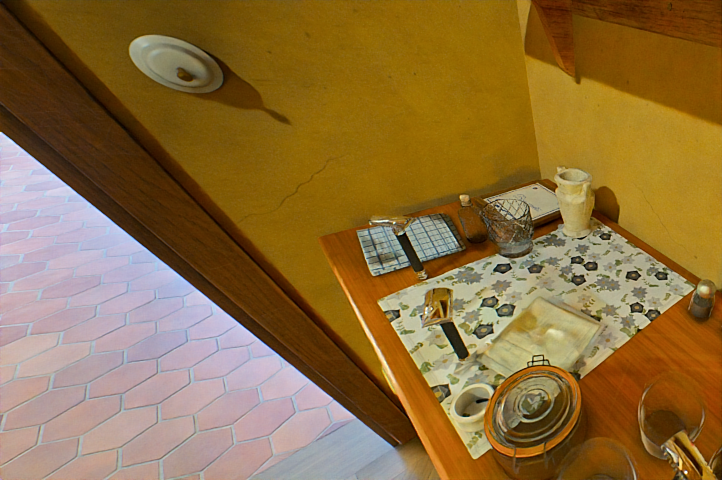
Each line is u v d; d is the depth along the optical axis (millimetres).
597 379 441
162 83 419
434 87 645
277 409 1090
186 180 477
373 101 588
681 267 663
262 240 571
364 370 839
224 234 524
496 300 523
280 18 467
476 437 363
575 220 653
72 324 1211
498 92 740
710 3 403
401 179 683
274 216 567
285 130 525
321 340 714
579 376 440
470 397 384
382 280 522
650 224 700
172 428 1007
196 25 421
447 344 448
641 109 575
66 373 1083
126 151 422
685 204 604
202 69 427
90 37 375
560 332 482
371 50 553
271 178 541
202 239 510
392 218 453
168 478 916
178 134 452
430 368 418
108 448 948
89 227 1589
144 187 446
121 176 429
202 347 1214
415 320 471
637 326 523
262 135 510
